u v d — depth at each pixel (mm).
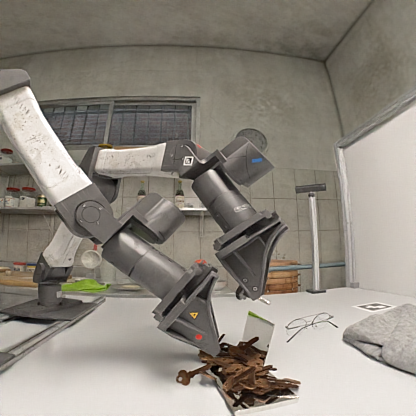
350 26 1962
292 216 2176
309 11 1845
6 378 239
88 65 2211
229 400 242
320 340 441
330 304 741
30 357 320
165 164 421
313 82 2488
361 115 2084
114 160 496
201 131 2214
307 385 276
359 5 1675
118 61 2256
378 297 759
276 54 2504
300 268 1123
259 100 2350
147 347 430
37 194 1938
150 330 537
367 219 960
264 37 2252
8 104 262
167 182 2096
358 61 1994
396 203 800
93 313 654
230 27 2122
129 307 761
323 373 304
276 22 2028
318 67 2547
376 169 901
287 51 2449
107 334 488
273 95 2383
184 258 2005
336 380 278
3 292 1150
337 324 530
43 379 261
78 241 572
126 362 356
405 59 1448
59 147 301
